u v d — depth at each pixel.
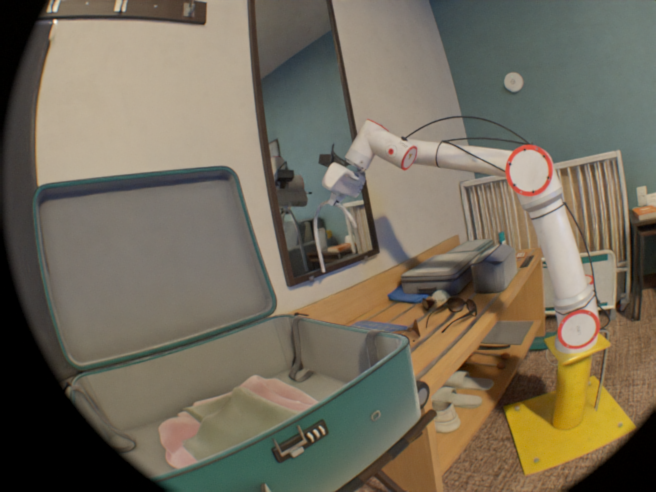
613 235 1.458
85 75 0.611
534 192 0.688
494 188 1.948
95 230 0.583
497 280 1.101
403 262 1.454
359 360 0.644
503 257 1.154
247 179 0.994
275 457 0.294
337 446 0.371
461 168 0.962
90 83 0.625
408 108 1.758
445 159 0.973
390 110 1.628
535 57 1.868
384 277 1.330
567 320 0.647
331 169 0.956
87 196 0.591
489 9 2.018
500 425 0.914
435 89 2.050
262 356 0.743
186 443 0.371
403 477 0.687
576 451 0.591
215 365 0.641
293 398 0.561
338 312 1.118
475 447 0.831
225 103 0.968
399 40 1.834
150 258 0.672
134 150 0.726
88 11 0.584
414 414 0.512
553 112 1.845
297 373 0.763
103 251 0.582
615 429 0.585
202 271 0.764
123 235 0.638
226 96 0.973
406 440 0.473
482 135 2.198
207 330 0.700
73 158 0.580
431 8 2.317
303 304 1.063
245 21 1.056
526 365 1.281
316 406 0.370
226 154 0.950
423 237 1.659
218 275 0.792
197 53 0.903
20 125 0.408
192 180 0.838
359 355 0.642
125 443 0.358
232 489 0.235
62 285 0.465
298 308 1.045
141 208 0.699
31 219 0.431
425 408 0.626
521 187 0.707
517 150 0.707
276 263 1.019
